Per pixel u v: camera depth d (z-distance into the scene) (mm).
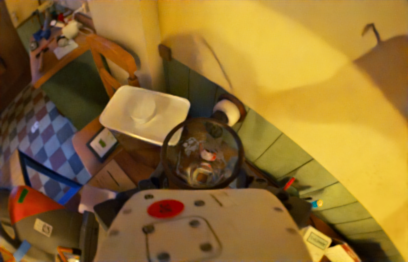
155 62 466
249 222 68
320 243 336
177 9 303
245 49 274
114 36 486
